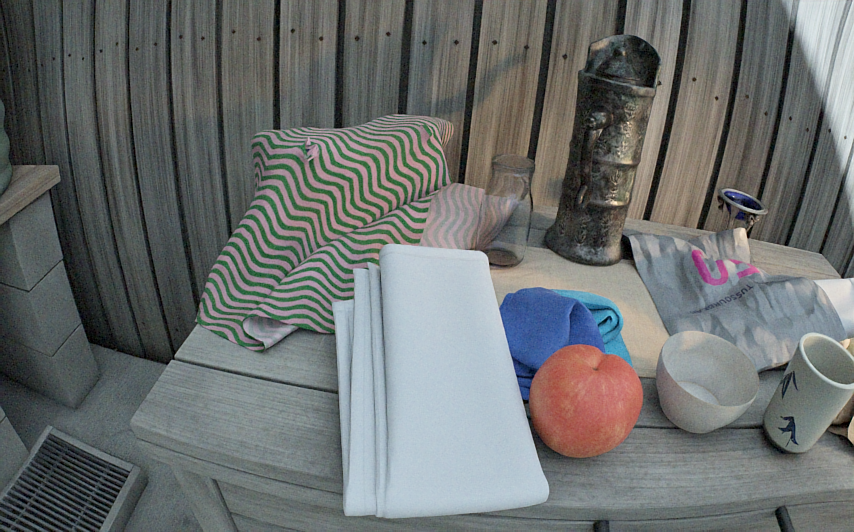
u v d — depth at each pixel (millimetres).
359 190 529
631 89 501
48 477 732
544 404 334
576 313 428
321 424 369
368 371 371
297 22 752
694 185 803
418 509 290
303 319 462
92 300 1133
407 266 430
